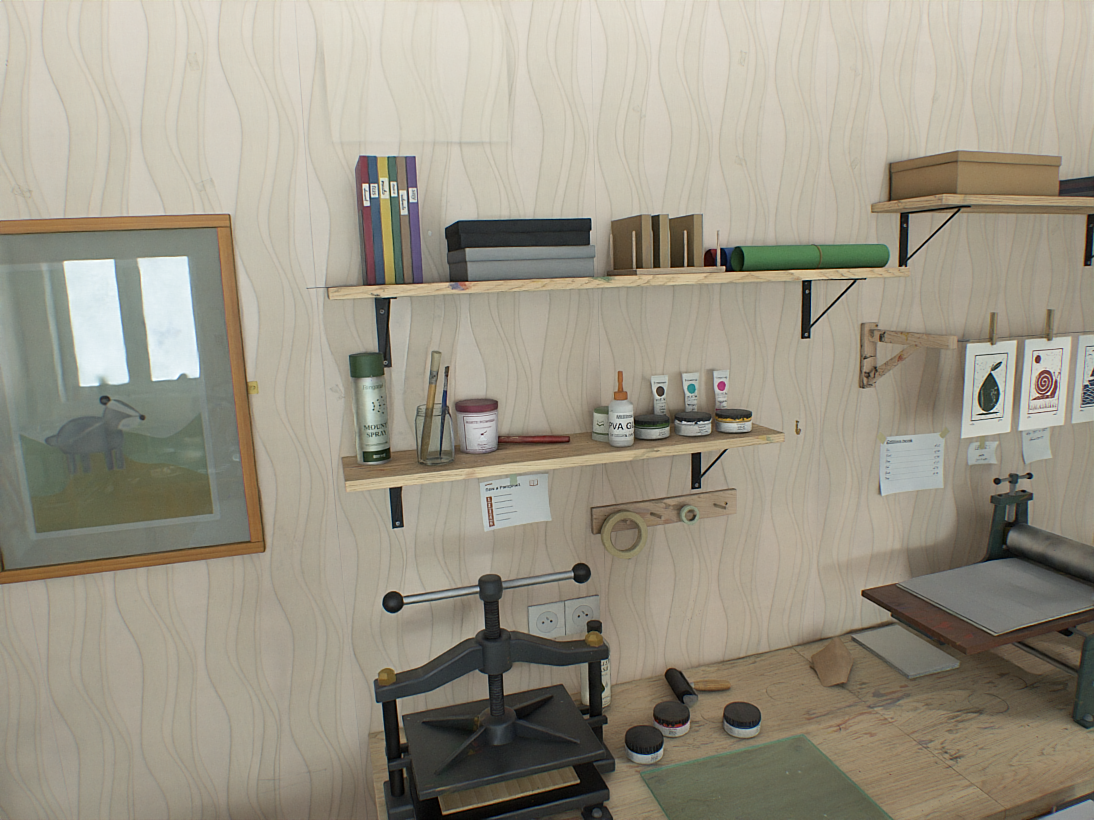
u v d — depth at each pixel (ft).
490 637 4.286
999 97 5.897
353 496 4.845
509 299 4.950
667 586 5.665
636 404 5.347
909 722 4.976
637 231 4.555
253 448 4.563
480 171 4.761
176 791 4.794
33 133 3.991
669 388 5.406
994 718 4.955
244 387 4.472
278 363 4.578
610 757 4.565
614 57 4.902
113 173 4.143
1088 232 6.391
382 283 4.103
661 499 5.473
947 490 6.369
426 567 5.069
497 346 4.976
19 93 3.939
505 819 4.081
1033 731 4.783
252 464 4.556
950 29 5.656
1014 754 4.566
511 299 4.954
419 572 5.060
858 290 5.766
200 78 4.199
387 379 4.793
